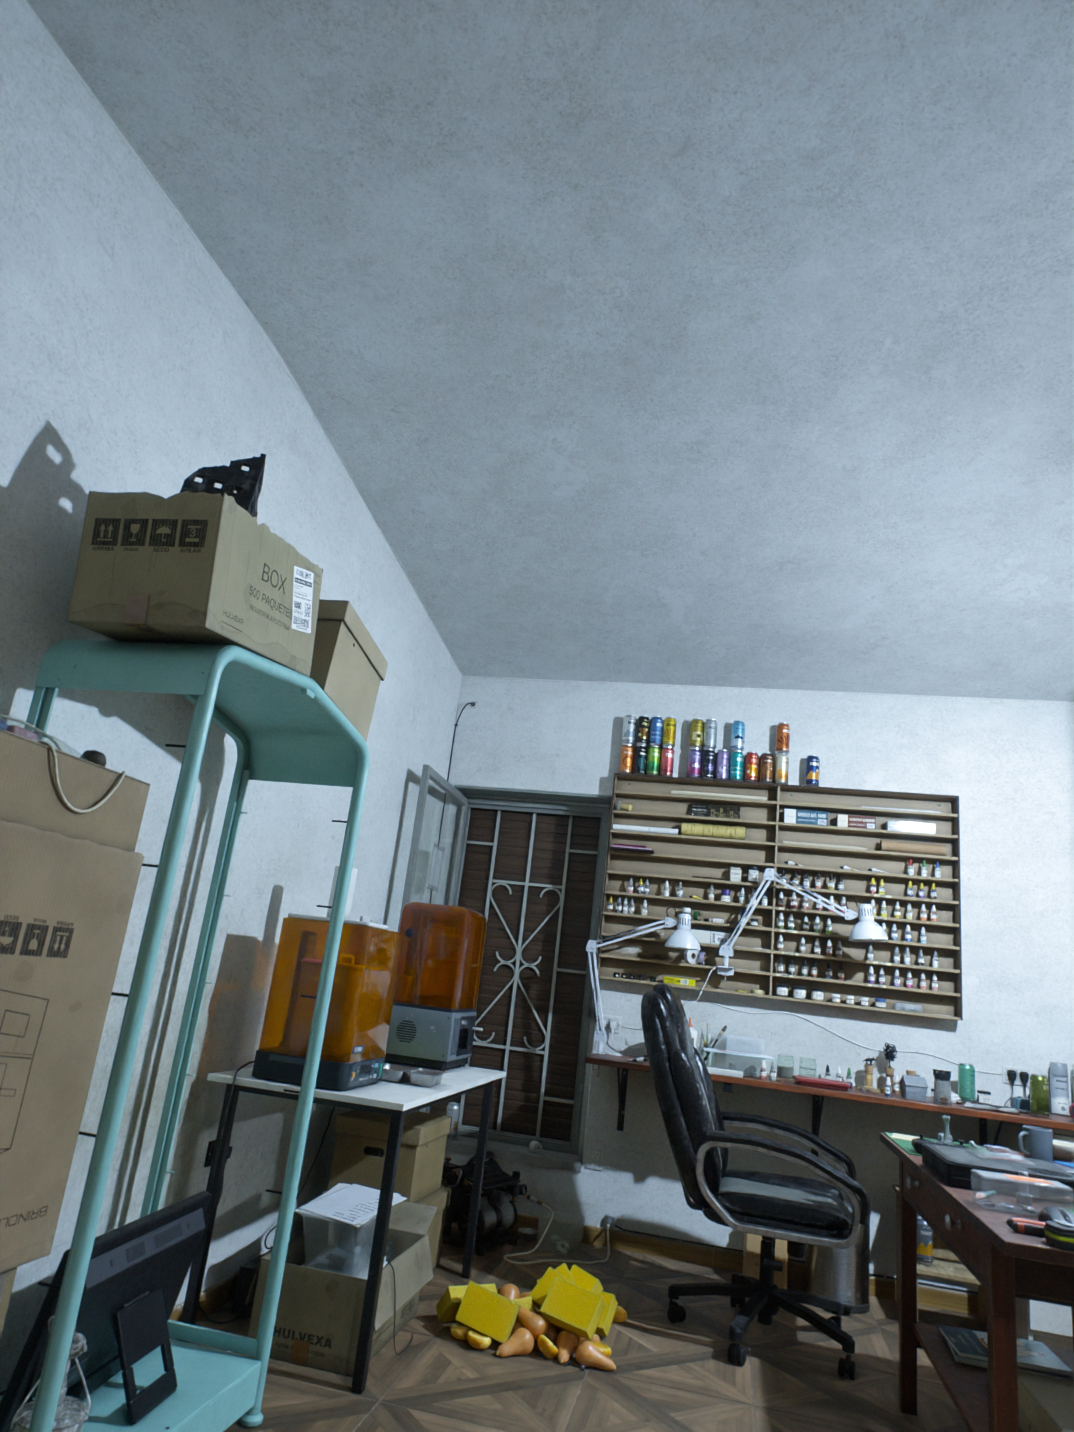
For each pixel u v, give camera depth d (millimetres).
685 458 3081
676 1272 3718
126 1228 1925
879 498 3132
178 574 1808
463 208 2248
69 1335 1507
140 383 2250
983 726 4305
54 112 1937
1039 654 3916
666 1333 3036
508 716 4804
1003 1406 1781
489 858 4833
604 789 4582
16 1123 1390
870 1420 2563
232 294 2618
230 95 2011
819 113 1900
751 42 1771
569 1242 3965
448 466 3297
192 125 2098
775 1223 2958
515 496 3405
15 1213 1396
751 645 4190
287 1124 3214
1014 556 3321
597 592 3951
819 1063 4018
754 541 3456
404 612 4053
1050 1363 2403
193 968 2507
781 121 1927
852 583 3622
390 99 1977
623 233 2269
